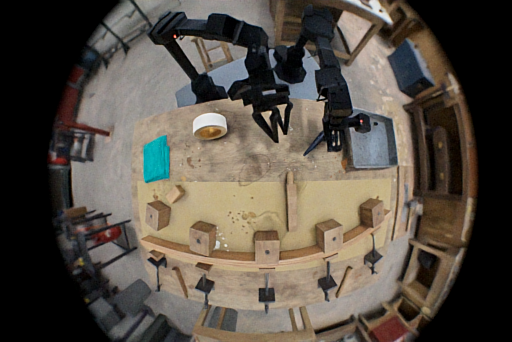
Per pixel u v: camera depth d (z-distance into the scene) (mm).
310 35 207
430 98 688
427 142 940
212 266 407
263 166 408
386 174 408
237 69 580
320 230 364
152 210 333
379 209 333
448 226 662
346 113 197
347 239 362
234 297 408
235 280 408
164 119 408
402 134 1186
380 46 1186
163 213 363
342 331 960
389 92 1187
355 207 407
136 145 408
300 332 419
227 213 407
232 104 408
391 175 408
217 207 407
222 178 408
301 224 407
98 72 1168
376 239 407
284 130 278
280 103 248
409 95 1153
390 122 369
